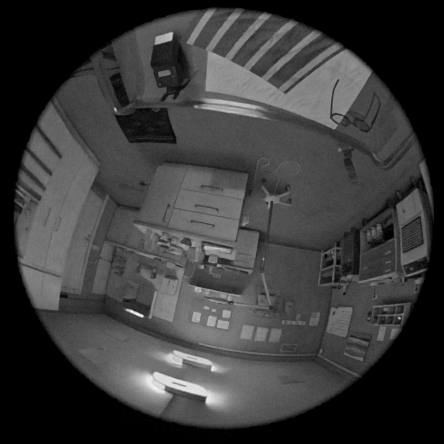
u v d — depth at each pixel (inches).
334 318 116.62
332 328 113.14
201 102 18.65
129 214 146.74
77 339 60.77
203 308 138.01
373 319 66.14
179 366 84.48
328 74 11.18
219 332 130.77
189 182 74.58
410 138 9.57
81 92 42.49
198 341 127.99
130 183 110.16
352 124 15.46
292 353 119.98
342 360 79.53
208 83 15.98
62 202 65.67
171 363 85.71
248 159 70.51
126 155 81.74
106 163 91.33
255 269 148.65
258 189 88.68
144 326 131.96
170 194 72.94
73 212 74.90
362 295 91.80
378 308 68.04
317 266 146.69
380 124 13.31
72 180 70.05
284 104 16.56
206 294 142.53
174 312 136.84
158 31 9.61
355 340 77.31
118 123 60.30
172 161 81.33
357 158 52.01
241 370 95.01
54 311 71.47
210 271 139.98
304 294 138.85
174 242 69.73
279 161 67.17
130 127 62.52
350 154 35.02
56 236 63.56
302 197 85.56
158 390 50.21
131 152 78.94
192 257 78.33
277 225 123.07
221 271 148.98
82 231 109.56
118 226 143.17
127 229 142.00
